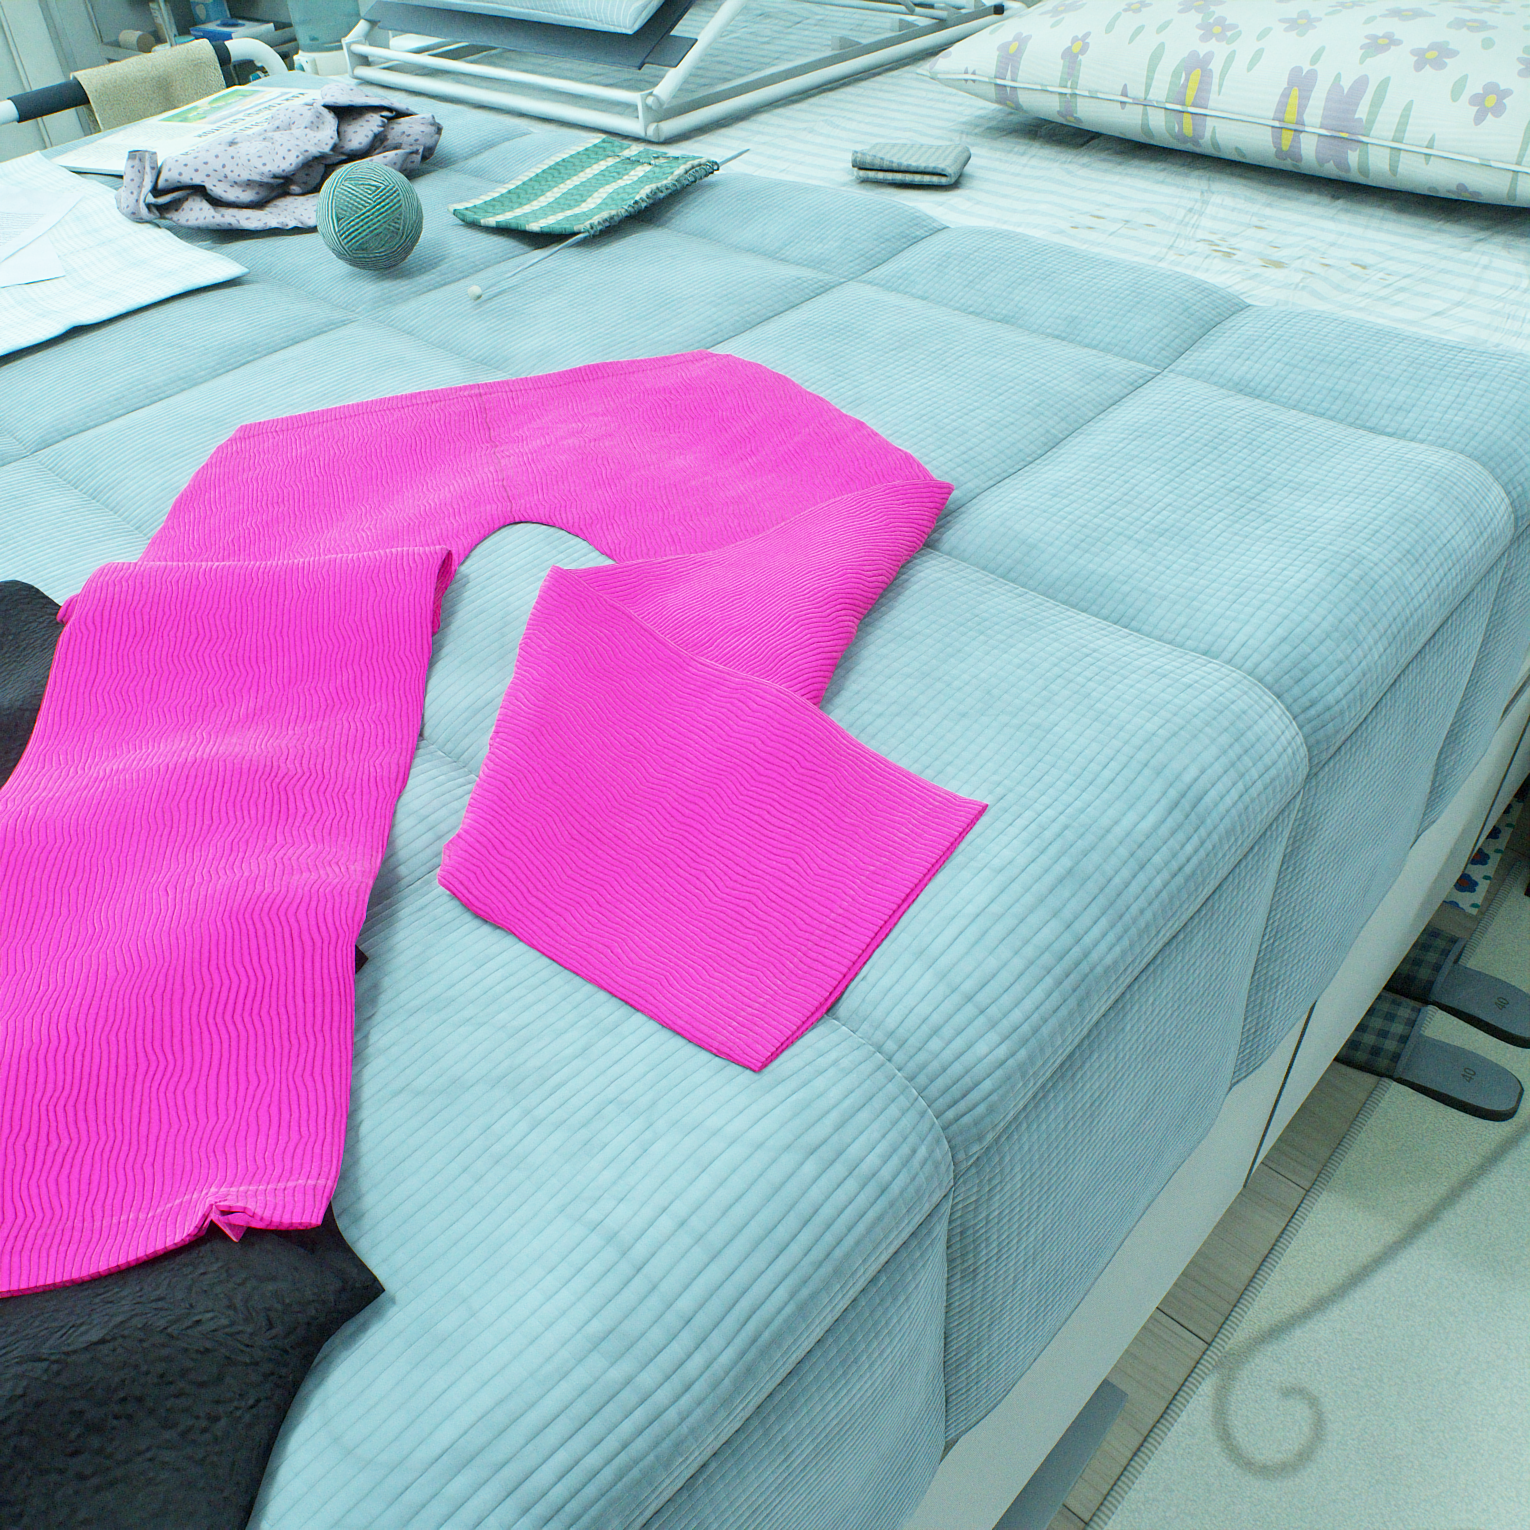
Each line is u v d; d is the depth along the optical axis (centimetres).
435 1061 44.6
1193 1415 104.6
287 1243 37.2
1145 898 50.0
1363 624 60.6
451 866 50.0
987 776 53.5
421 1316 37.4
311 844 50.8
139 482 79.1
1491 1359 106.0
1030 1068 45.8
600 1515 35.1
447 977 47.3
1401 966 133.7
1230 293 90.1
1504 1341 107.1
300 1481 33.9
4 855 48.7
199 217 113.1
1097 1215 60.1
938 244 99.5
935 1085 44.2
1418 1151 121.4
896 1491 55.3
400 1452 34.2
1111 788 52.1
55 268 108.7
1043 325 89.4
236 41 164.2
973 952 46.3
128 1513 32.5
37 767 54.5
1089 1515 99.6
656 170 113.0
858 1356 43.6
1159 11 112.4
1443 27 100.6
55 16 320.4
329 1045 43.9
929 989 45.5
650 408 81.6
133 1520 32.4
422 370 89.0
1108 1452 103.1
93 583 62.4
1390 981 135.2
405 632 62.0
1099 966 48.1
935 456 74.6
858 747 54.3
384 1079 44.2
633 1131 41.7
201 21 330.3
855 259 100.2
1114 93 113.2
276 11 329.0
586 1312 36.9
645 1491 36.1
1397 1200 117.7
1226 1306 111.7
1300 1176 120.6
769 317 93.4
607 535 69.1
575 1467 34.8
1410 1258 113.4
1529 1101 124.5
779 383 82.1
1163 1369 107.9
